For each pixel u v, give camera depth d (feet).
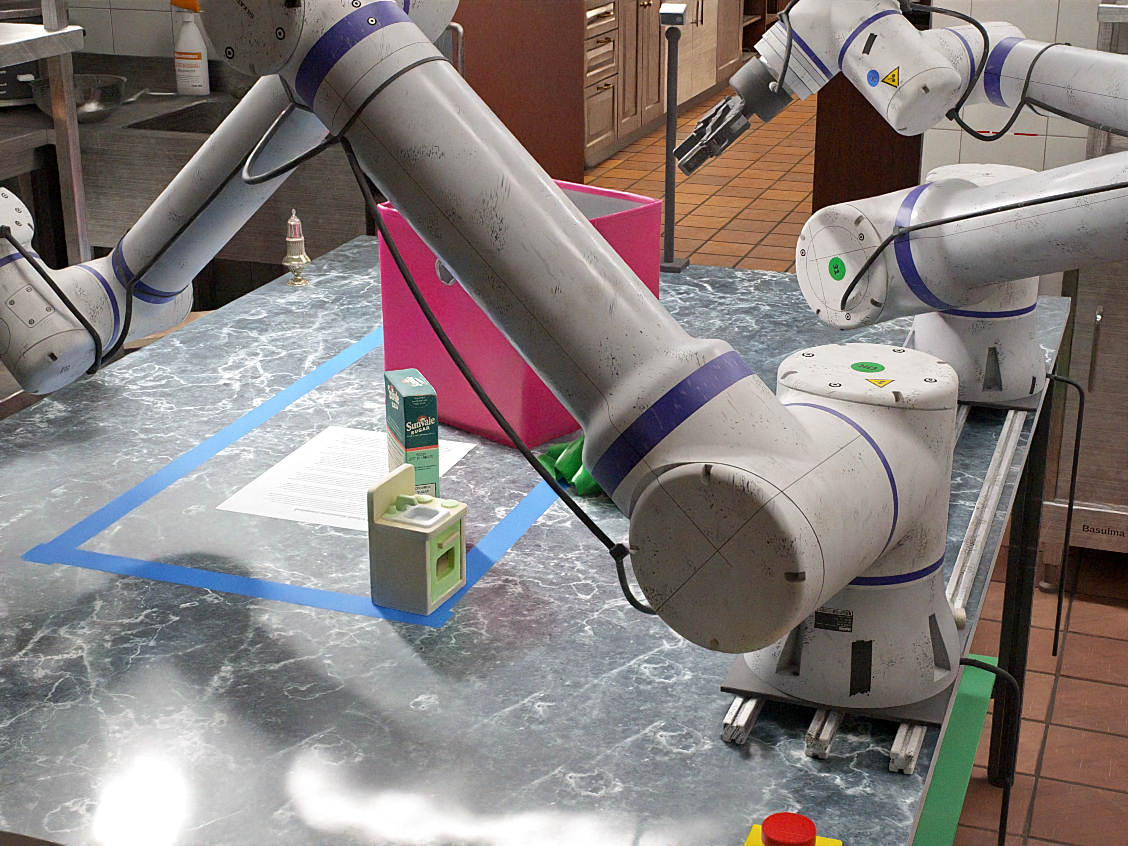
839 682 4.973
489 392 7.197
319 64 4.741
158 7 16.074
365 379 8.060
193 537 6.353
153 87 16.264
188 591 5.923
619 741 4.980
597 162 27.452
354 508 6.604
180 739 4.997
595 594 5.893
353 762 4.876
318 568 6.096
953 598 5.732
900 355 5.075
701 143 7.152
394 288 7.432
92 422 7.518
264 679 5.334
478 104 4.748
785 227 23.424
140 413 7.626
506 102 13.858
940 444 4.858
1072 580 12.928
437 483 6.243
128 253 6.188
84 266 6.282
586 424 4.594
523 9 13.935
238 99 15.645
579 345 4.523
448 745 4.962
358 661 5.443
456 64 12.913
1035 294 7.522
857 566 4.544
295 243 9.506
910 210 6.771
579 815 4.620
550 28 14.508
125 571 6.074
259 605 5.820
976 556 6.019
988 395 7.476
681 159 7.209
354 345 8.555
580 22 15.120
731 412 4.405
